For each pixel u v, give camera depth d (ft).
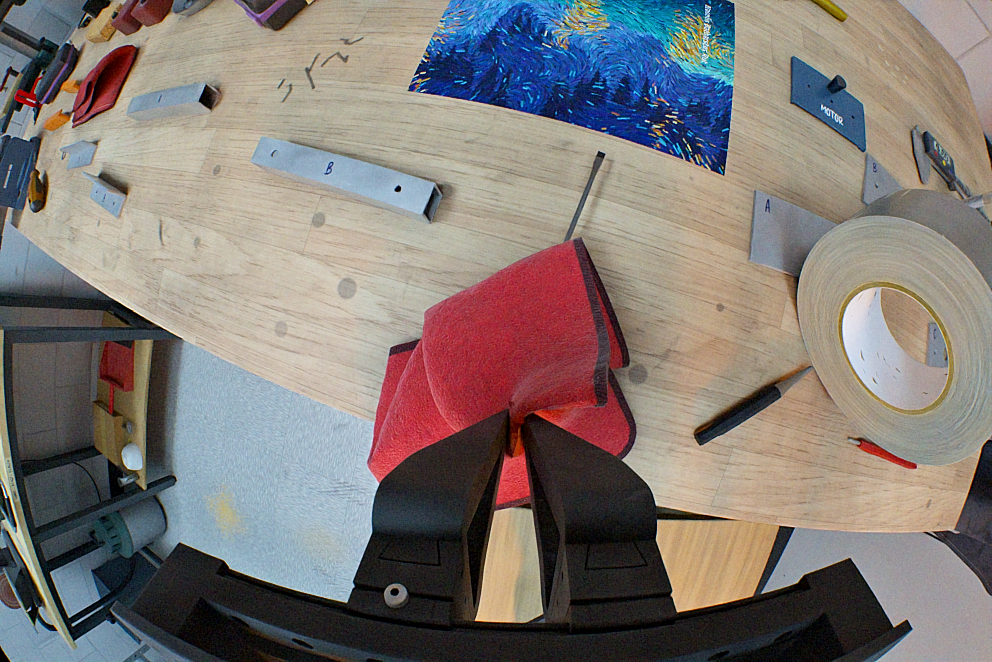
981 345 0.213
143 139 0.755
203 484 3.881
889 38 0.598
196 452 3.887
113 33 0.811
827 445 0.631
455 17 0.690
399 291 0.693
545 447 0.308
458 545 0.205
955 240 0.232
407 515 0.210
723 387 0.652
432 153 0.691
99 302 3.190
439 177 0.689
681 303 0.659
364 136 0.701
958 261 0.230
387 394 0.661
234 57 0.733
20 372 2.044
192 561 0.165
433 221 0.689
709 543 1.111
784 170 0.643
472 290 0.597
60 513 2.536
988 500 0.774
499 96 0.682
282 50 0.721
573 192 0.673
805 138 0.638
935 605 0.928
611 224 0.668
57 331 1.923
